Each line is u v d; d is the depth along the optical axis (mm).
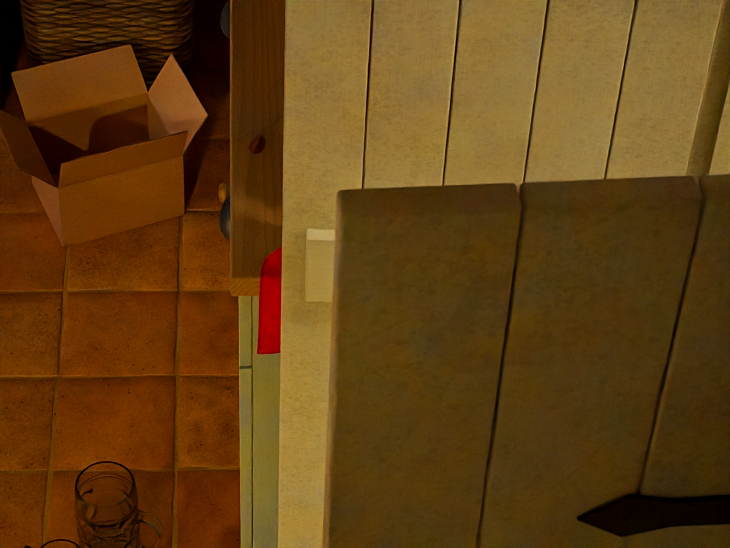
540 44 2117
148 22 3967
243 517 2960
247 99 2832
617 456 1130
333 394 1065
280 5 2993
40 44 3999
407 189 982
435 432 1096
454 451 1110
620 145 2222
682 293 1042
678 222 995
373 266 995
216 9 4412
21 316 3709
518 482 1138
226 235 2802
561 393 1084
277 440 2830
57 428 3517
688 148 2224
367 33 2107
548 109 2183
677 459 1137
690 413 1108
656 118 2192
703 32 2104
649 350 1065
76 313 3720
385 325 1028
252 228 2641
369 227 975
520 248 999
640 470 1142
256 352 2691
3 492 3409
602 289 1026
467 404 1082
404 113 2188
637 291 1030
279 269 2582
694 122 2196
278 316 2615
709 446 1132
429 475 1124
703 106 2218
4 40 4171
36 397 3567
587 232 994
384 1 2076
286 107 2183
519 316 1034
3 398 3562
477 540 1184
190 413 3554
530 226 986
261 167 2729
